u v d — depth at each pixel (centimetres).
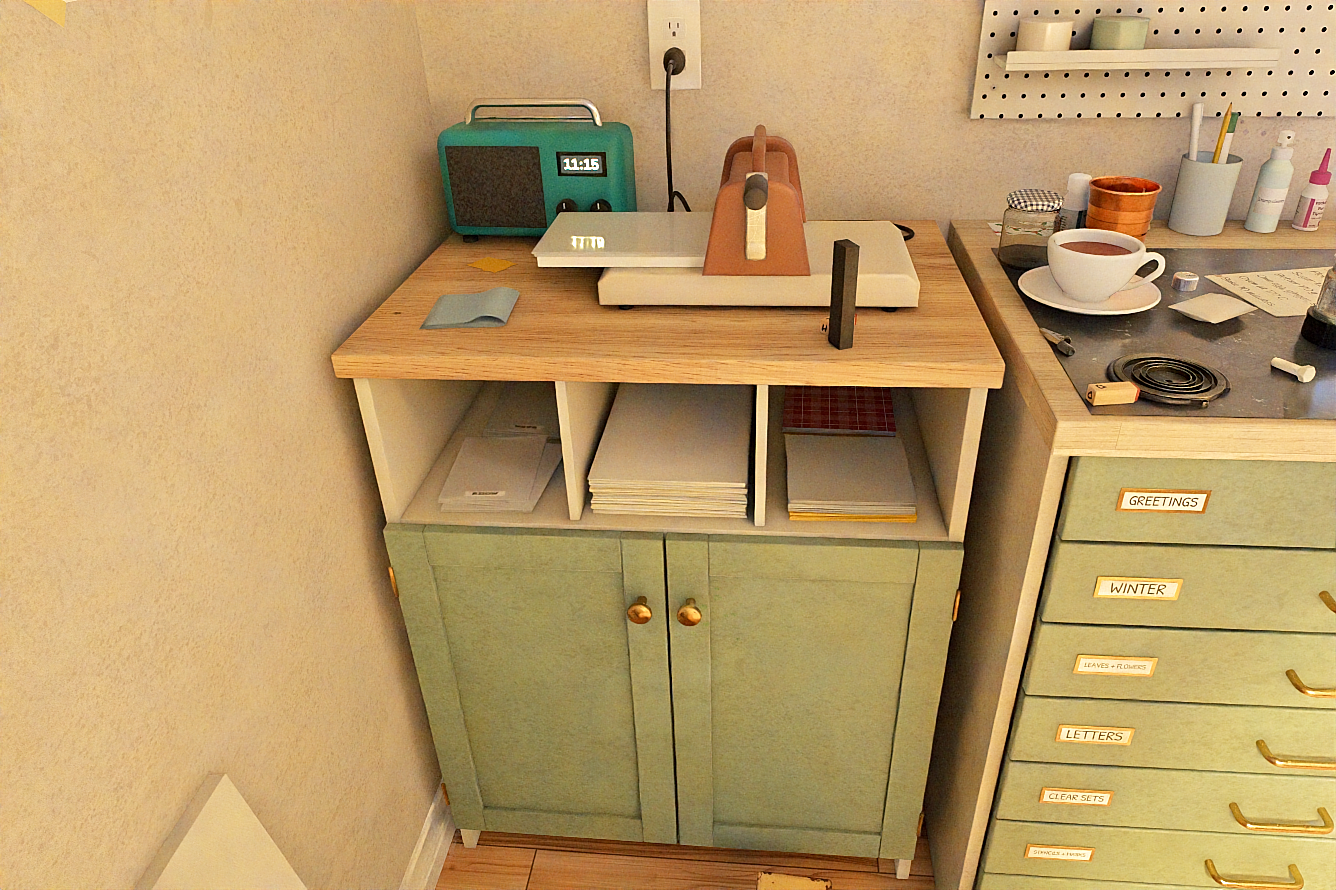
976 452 97.7
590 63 126.6
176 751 77.7
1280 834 105.2
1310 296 101.5
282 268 93.0
